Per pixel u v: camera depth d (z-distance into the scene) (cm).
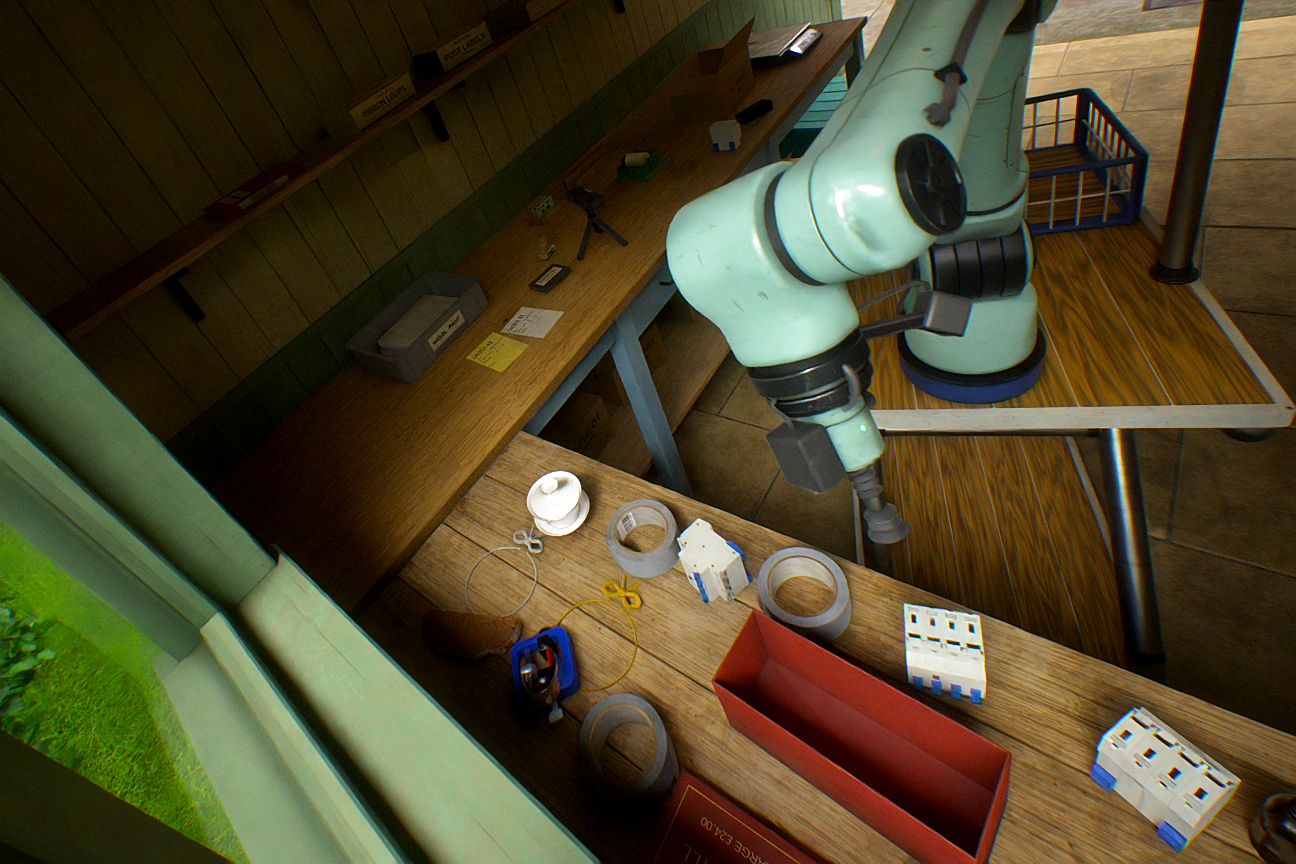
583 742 76.7
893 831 60.1
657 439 182.2
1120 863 55.4
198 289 153.9
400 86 164.0
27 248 129.6
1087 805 59.1
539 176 230.7
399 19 182.7
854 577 84.0
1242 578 132.9
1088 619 126.7
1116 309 86.7
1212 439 156.6
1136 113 268.8
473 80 204.2
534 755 81.8
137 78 139.4
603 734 79.5
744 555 85.5
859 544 157.1
